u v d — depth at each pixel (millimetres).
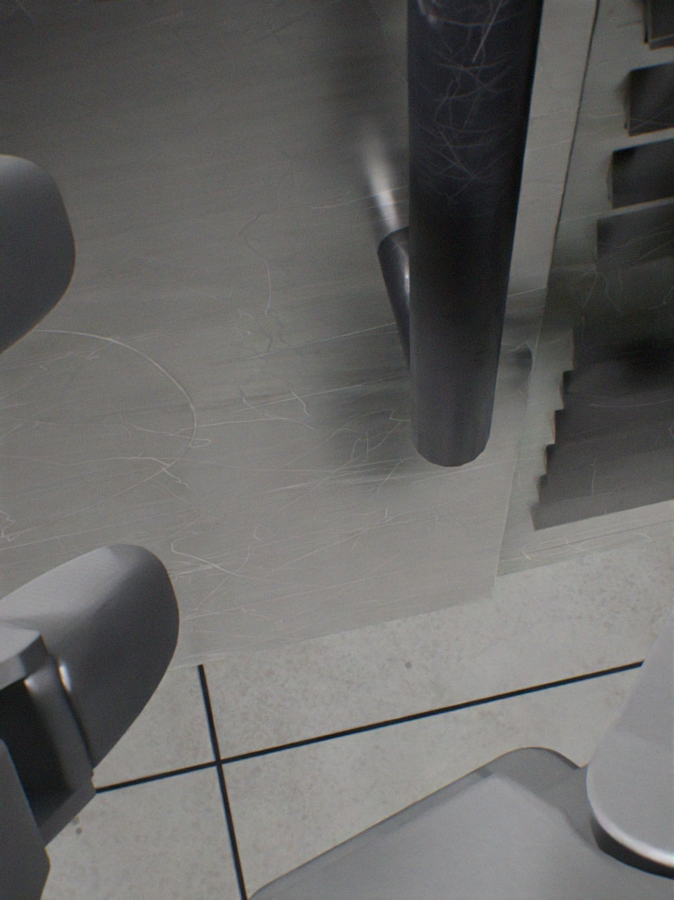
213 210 321
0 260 147
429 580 630
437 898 70
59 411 396
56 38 258
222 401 414
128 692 174
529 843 72
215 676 853
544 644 852
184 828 817
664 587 863
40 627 165
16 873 143
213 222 326
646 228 411
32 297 153
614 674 842
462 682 844
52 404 391
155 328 365
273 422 436
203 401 411
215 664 856
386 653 854
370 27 275
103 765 834
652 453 599
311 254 348
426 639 856
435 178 233
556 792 80
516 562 706
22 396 383
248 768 830
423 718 837
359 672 850
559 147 329
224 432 434
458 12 193
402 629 859
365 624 673
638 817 72
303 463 471
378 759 828
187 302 356
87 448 423
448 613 862
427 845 73
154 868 809
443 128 219
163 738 839
